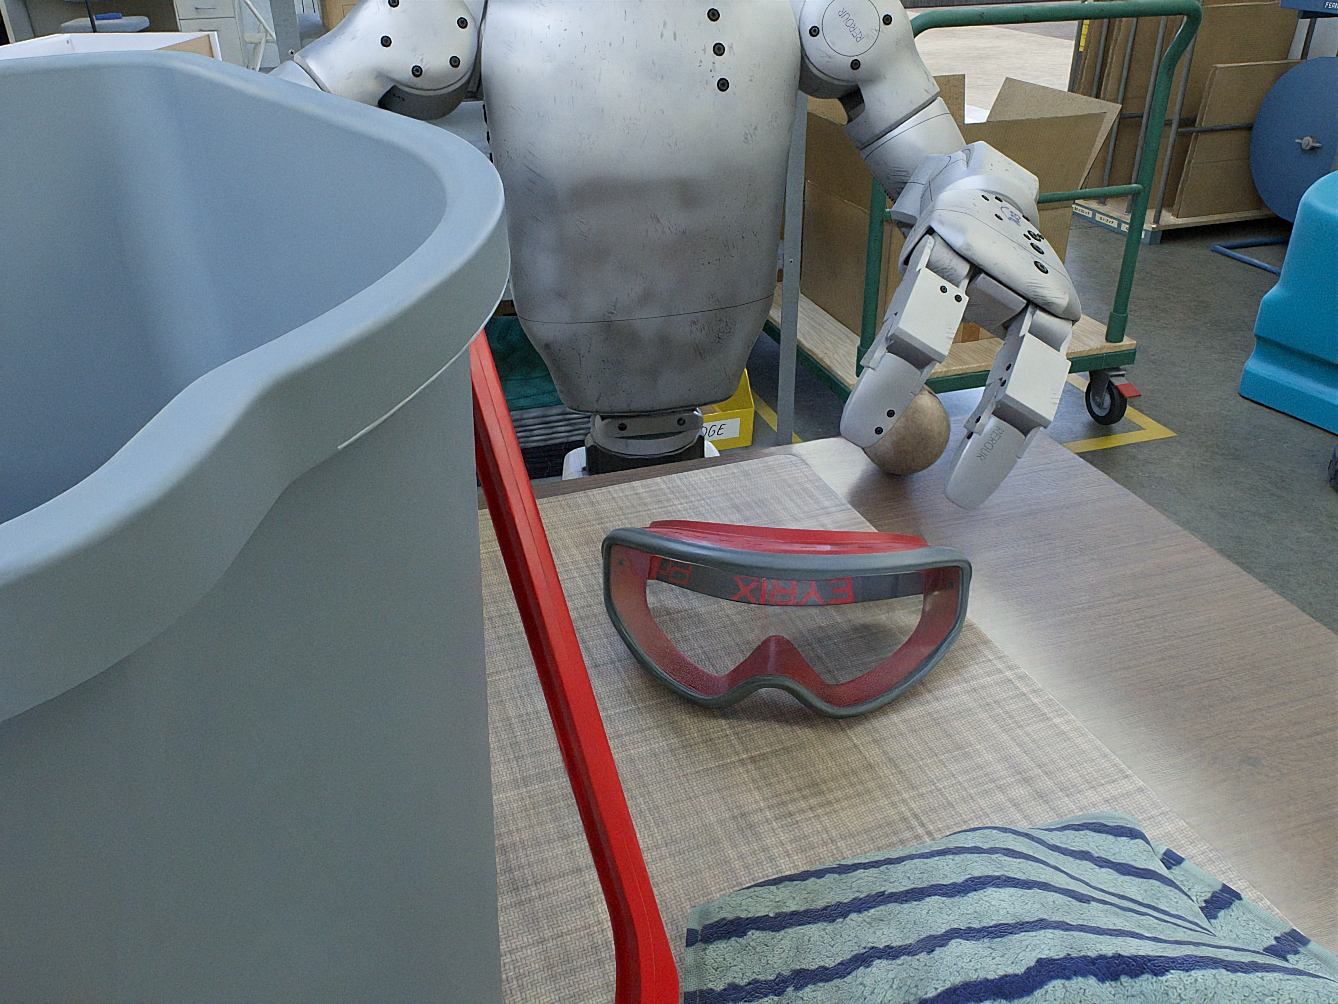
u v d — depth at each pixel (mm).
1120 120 4208
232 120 338
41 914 126
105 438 415
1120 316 2575
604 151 690
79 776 120
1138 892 355
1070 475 662
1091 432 2675
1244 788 432
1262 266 3766
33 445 400
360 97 672
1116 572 568
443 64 675
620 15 672
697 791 432
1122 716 470
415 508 180
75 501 100
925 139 738
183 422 114
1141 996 280
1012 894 325
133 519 99
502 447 290
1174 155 4136
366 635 170
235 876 156
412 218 255
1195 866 390
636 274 738
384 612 174
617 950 292
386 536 170
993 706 474
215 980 160
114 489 101
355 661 169
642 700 481
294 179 311
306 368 130
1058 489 647
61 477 409
